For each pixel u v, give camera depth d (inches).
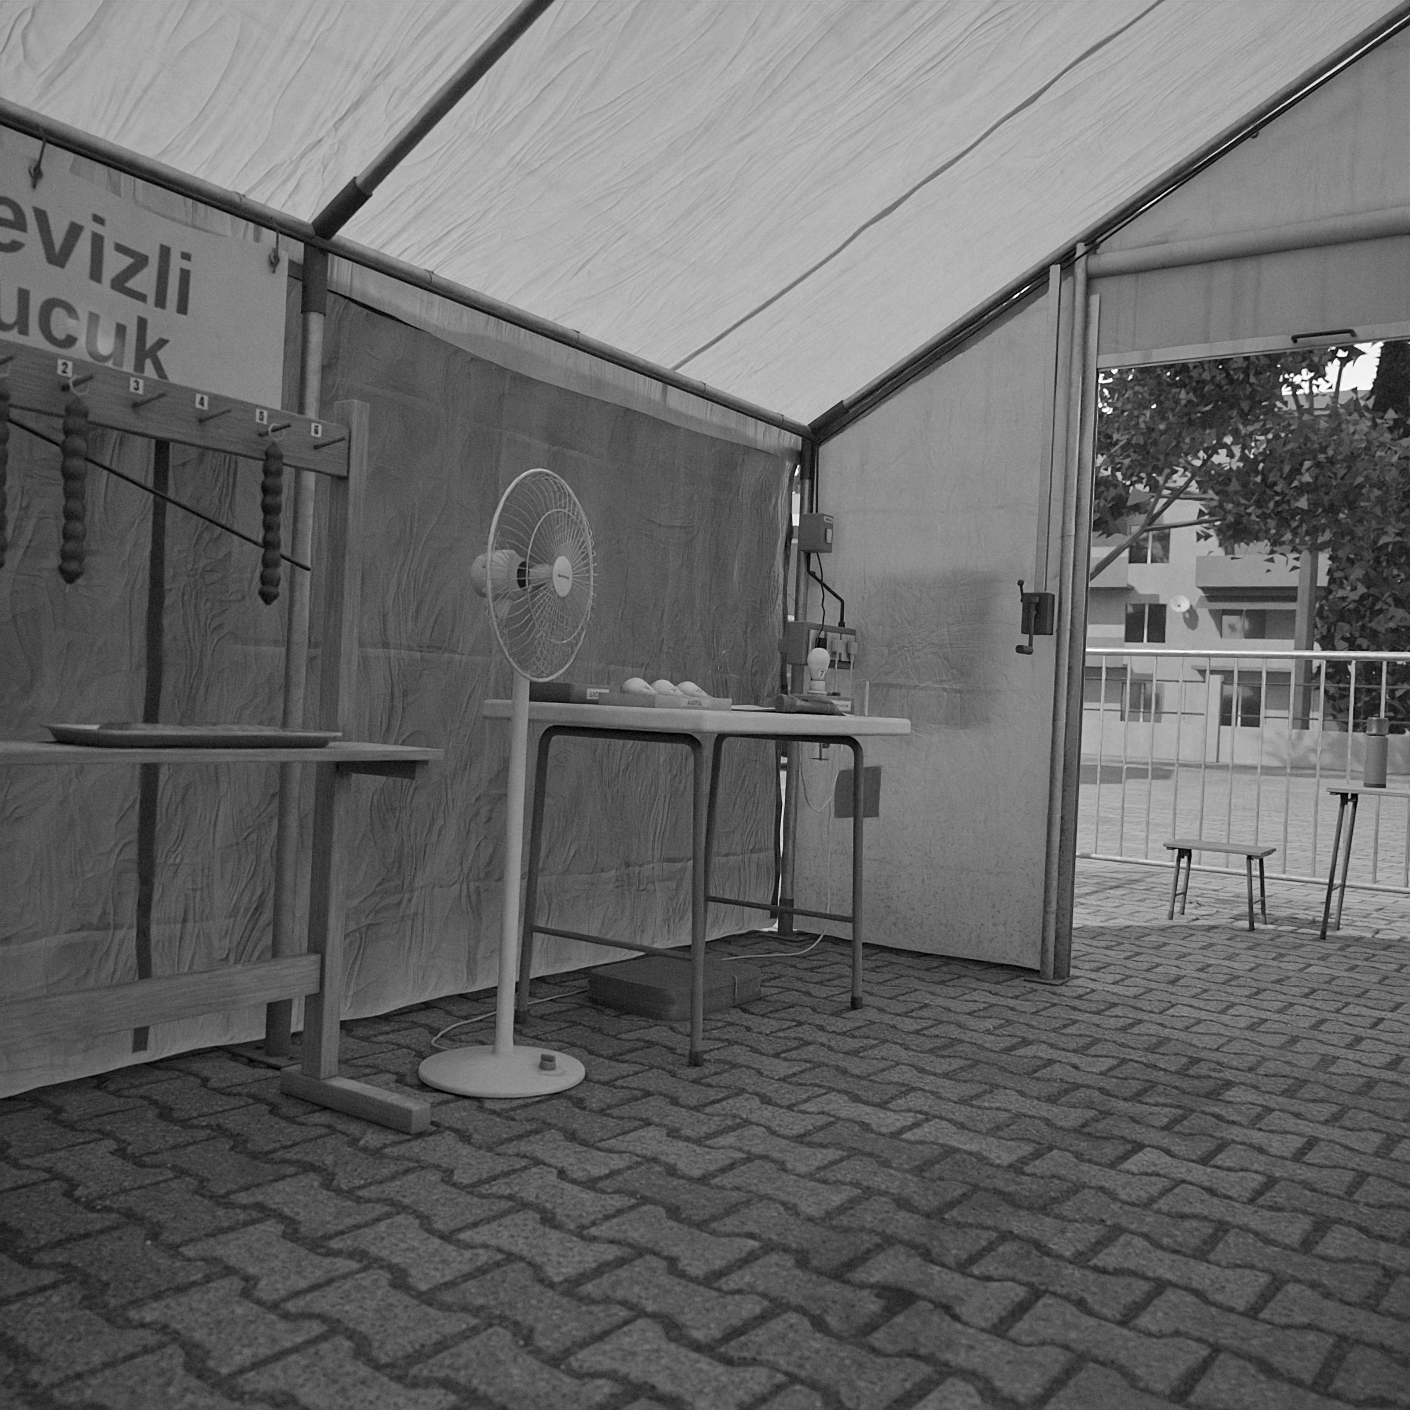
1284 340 137.41
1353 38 132.84
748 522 162.20
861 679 164.83
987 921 154.90
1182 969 160.13
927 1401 56.64
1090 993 144.15
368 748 84.66
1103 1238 75.74
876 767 163.14
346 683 92.87
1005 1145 90.99
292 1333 59.86
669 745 151.56
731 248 124.86
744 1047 113.58
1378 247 132.67
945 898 158.34
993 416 156.60
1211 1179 86.16
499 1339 60.22
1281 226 137.19
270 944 105.43
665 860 151.74
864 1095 101.21
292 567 102.92
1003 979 149.01
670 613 150.69
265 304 98.16
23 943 89.04
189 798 99.14
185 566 98.88
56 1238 68.71
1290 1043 125.28
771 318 140.52
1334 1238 77.15
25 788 89.07
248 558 102.21
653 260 122.16
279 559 85.51
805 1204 78.37
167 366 92.18
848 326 149.23
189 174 93.68
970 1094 102.94
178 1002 83.33
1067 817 148.86
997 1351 61.40
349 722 93.24
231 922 103.23
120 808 95.33
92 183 89.56
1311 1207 82.00
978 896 155.60
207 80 87.71
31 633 89.09
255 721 104.72
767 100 106.56
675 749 152.47
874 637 163.68
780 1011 127.62
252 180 97.31
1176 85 129.57
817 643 154.88
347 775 93.28
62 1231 69.50
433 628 119.47
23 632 88.74
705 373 147.10
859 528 165.52
